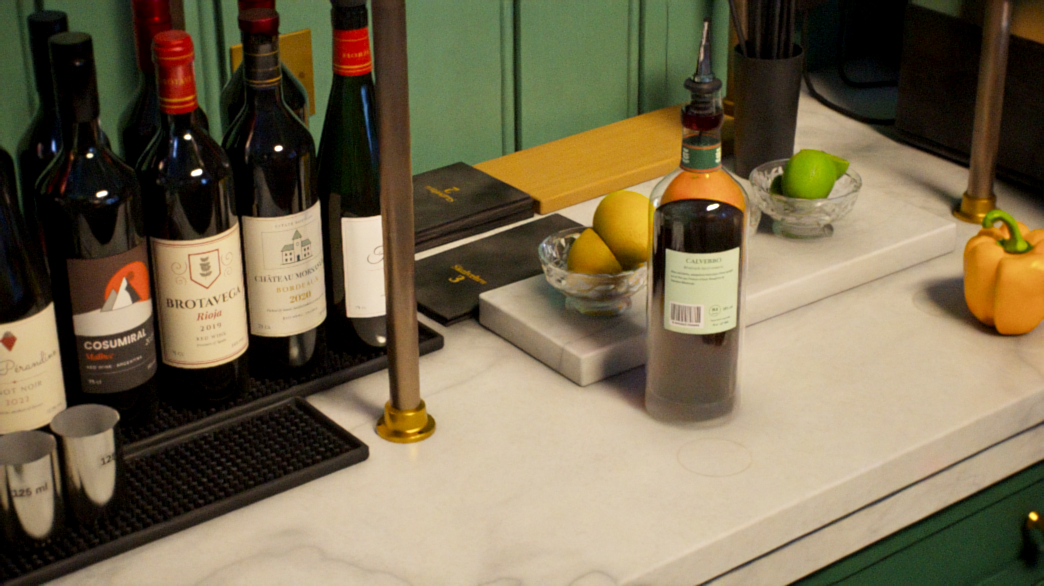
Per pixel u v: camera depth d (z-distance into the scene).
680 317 1.466
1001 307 1.619
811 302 1.708
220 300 1.489
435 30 1.920
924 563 1.613
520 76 2.011
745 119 1.943
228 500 1.399
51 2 1.654
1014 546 1.693
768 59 1.928
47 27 1.458
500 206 1.872
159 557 1.352
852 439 1.491
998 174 1.958
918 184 1.958
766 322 1.677
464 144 1.995
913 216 1.809
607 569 1.332
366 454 1.466
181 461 1.449
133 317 1.451
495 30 1.968
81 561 1.335
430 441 1.496
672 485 1.432
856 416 1.524
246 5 1.565
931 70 1.993
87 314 1.435
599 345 1.576
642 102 2.137
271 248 1.515
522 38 1.993
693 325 1.466
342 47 1.515
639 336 1.591
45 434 1.343
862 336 1.651
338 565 1.341
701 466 1.457
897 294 1.725
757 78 1.914
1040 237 1.643
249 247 1.518
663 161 1.978
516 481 1.440
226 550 1.359
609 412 1.534
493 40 1.971
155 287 1.484
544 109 2.046
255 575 1.330
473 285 1.727
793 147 1.968
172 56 1.416
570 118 2.073
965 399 1.547
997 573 1.681
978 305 1.644
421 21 1.906
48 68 1.472
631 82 2.113
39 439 1.348
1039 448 1.615
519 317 1.625
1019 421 1.559
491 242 1.812
